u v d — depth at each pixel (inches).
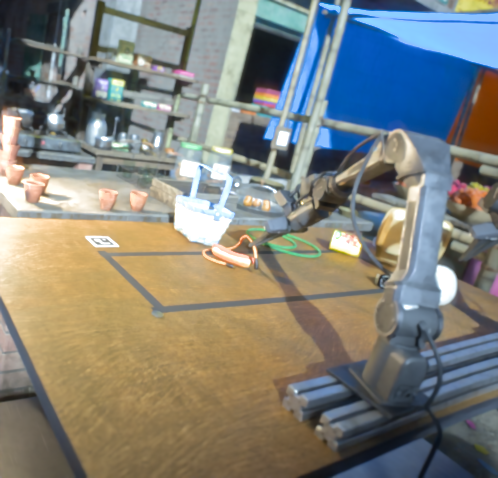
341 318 43.23
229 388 29.09
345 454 24.97
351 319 43.45
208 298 41.67
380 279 53.94
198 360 31.48
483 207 41.48
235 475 22.19
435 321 26.94
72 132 225.75
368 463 60.01
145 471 21.43
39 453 51.99
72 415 24.08
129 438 23.29
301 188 44.43
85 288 38.69
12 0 324.50
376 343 28.78
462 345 38.26
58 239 48.77
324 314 43.37
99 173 86.50
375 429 26.58
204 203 61.31
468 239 89.22
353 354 36.68
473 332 45.90
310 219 42.73
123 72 200.45
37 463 50.57
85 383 26.78
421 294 27.22
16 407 58.34
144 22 147.90
